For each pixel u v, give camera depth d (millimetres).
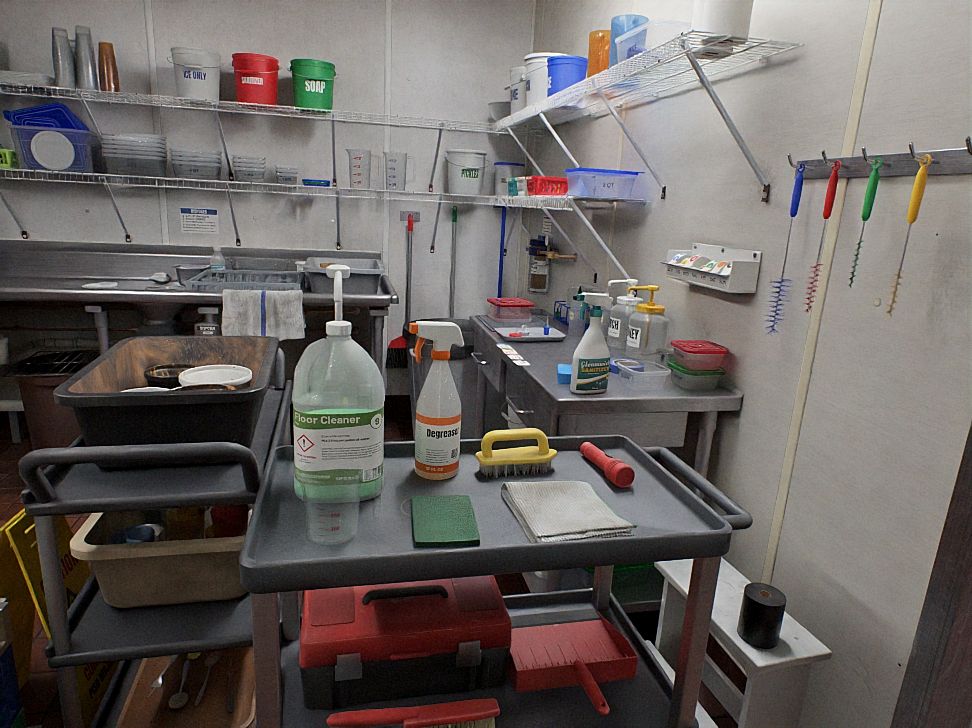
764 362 1650
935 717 1191
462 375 2833
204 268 3344
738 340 1758
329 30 3397
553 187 2738
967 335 1111
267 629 853
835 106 1407
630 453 1316
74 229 3382
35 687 1749
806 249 1498
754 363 1690
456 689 1152
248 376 1514
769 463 1632
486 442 1169
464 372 2831
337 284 908
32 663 1834
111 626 1308
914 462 1216
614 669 1200
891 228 1265
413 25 3480
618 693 1175
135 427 1244
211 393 1234
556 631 1330
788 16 1554
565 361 2013
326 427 1004
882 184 1285
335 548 914
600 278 2705
